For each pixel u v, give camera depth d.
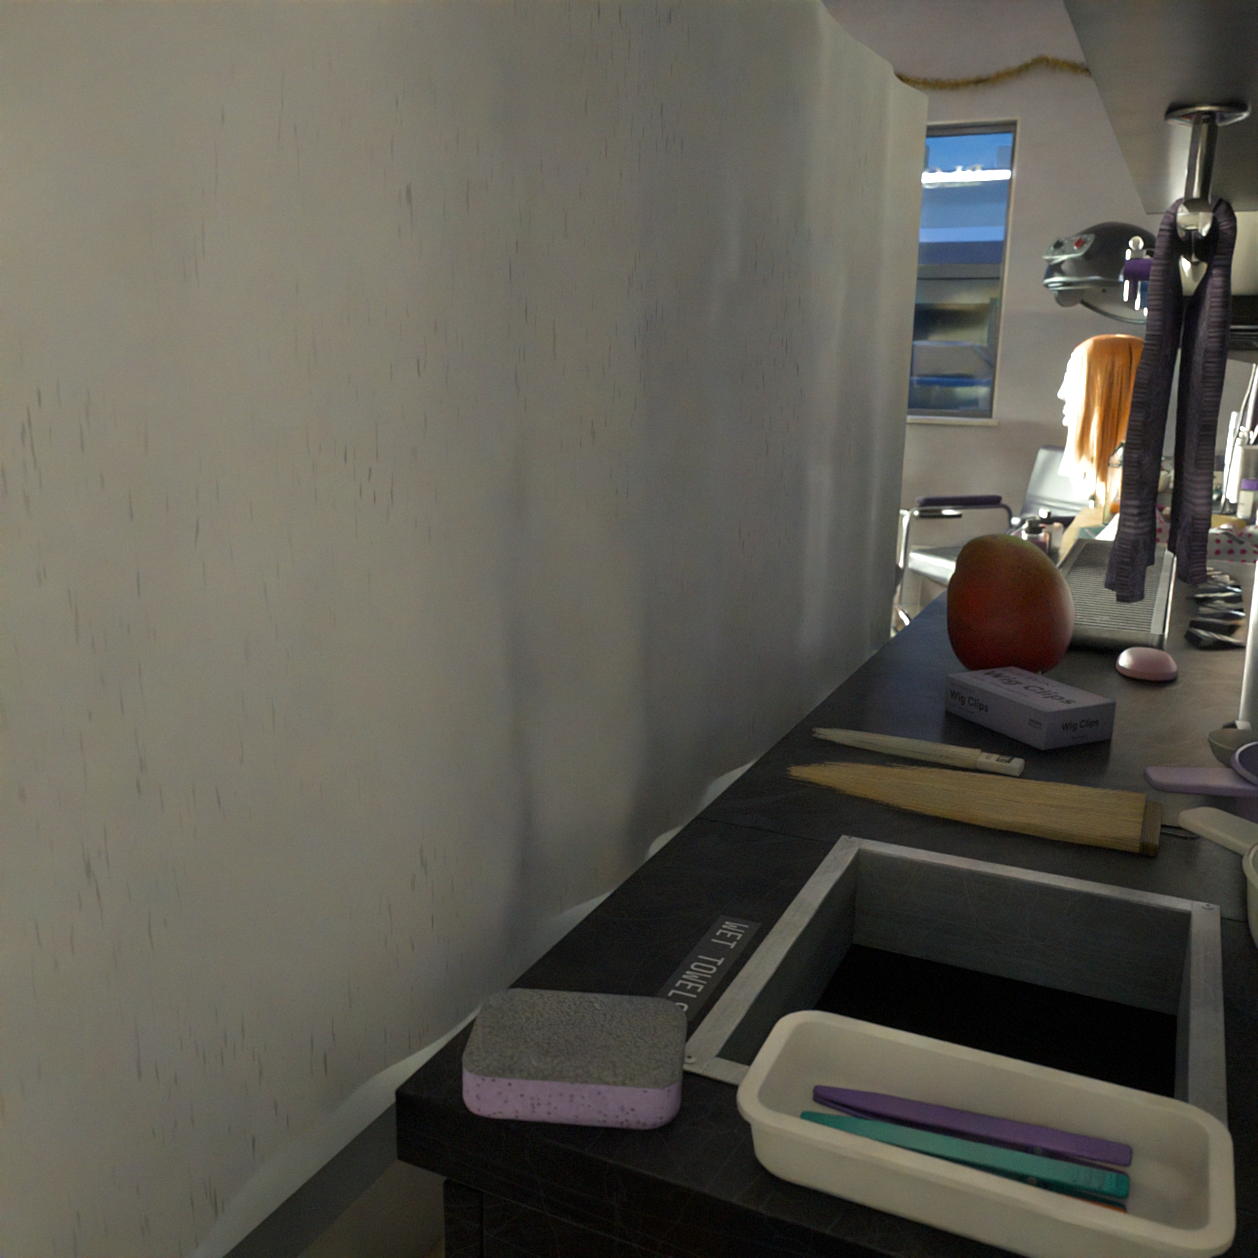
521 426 0.663
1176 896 0.646
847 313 1.194
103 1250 0.437
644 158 0.735
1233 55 0.470
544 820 0.752
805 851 0.696
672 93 0.783
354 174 0.508
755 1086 0.423
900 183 1.336
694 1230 0.419
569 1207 0.441
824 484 1.179
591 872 0.798
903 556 4.596
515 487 0.660
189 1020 0.478
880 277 1.260
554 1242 0.448
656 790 0.895
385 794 0.582
